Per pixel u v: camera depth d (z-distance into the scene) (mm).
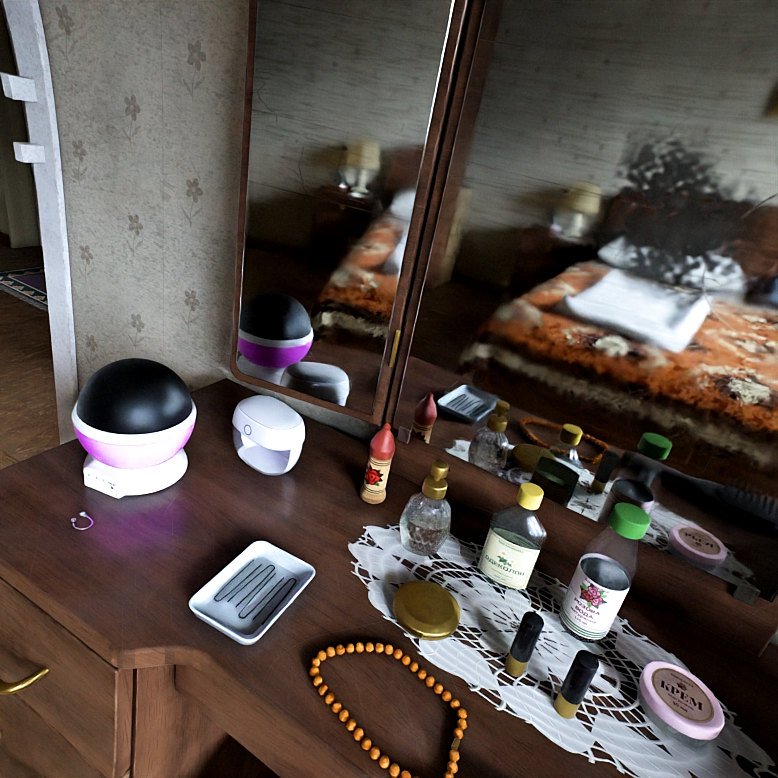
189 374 1043
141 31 856
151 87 880
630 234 554
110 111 938
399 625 573
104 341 1141
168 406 648
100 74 923
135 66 882
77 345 1192
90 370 1196
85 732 587
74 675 562
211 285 945
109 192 999
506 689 531
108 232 1033
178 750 670
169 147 898
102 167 988
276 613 554
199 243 929
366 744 459
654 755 505
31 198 3400
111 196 999
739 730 545
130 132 930
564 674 557
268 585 585
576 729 510
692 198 521
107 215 1020
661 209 535
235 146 834
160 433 644
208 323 977
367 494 730
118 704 540
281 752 533
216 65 808
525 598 634
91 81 938
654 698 522
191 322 997
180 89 853
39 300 2825
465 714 496
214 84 820
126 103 915
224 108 823
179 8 811
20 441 1868
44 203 1080
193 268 954
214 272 933
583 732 509
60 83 975
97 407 626
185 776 711
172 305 1008
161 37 841
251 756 878
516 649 533
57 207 1064
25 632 590
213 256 923
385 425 696
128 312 1075
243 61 784
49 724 629
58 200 1058
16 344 2417
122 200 989
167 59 848
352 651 534
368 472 720
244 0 756
